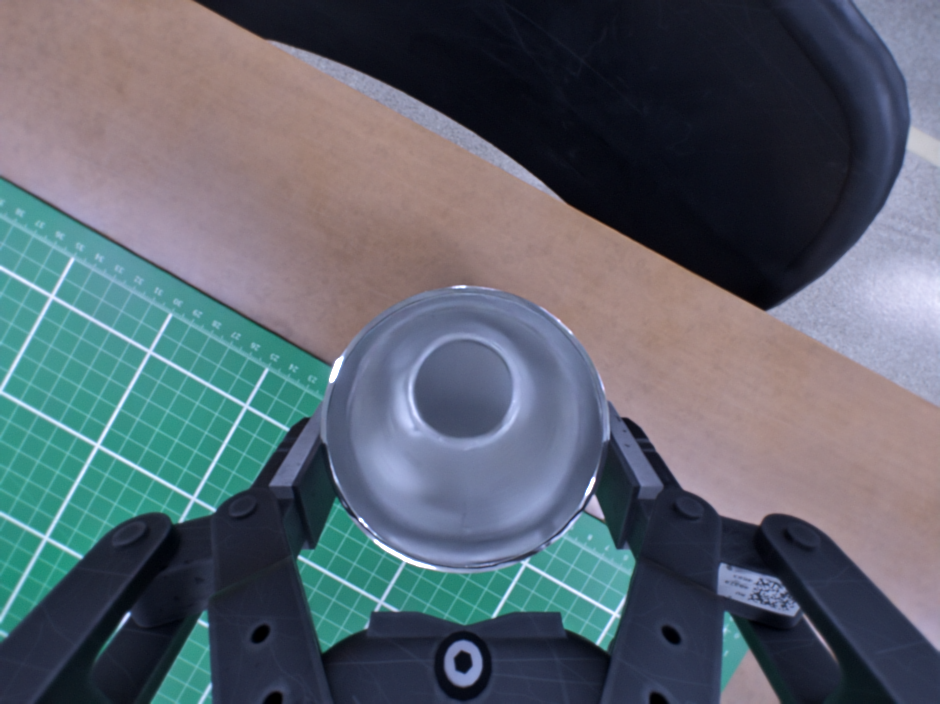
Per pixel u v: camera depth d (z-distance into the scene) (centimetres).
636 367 17.5
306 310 17.2
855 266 91.6
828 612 5.8
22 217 16.6
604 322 17.4
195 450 17.0
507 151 26.4
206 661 17.4
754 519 17.9
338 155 17.0
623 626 5.2
